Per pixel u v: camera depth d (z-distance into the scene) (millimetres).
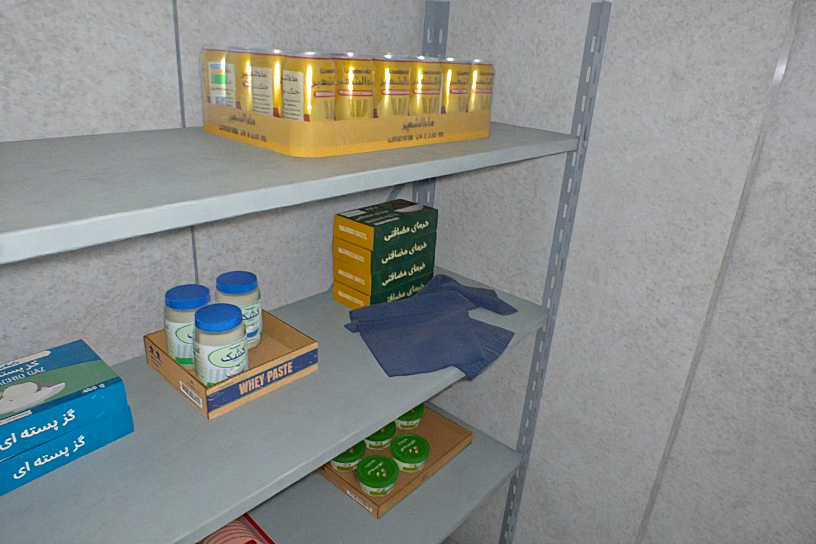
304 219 1093
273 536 1011
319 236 1137
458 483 1168
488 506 1441
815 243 887
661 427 1059
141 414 731
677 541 1188
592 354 1124
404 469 1175
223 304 773
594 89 942
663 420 1052
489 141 852
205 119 774
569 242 1057
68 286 794
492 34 1099
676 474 1153
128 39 754
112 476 624
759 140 856
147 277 883
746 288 976
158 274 896
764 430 1011
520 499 1305
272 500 1092
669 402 1036
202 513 585
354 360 893
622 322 1062
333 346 929
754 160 872
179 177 527
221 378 750
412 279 1103
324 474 1157
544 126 1073
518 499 1294
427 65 752
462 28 1142
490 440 1305
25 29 661
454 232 1293
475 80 847
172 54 806
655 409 1058
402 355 907
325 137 652
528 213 1145
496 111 1137
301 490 1122
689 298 964
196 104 857
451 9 1148
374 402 791
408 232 1044
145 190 477
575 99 1017
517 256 1190
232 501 604
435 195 1304
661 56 898
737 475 1065
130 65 767
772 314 957
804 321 925
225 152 651
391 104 723
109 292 843
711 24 837
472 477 1187
